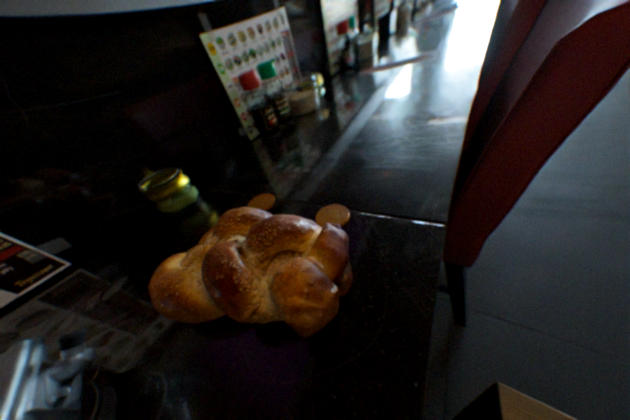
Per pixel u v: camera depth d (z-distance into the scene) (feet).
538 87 0.986
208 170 1.745
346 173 1.225
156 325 0.811
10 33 1.021
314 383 0.559
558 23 1.477
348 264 0.713
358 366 0.560
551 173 3.927
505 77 1.963
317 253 0.642
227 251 0.640
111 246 1.278
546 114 1.025
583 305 2.546
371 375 0.542
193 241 1.123
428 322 0.592
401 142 1.313
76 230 1.216
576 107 0.983
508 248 3.145
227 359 0.657
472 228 1.575
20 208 1.080
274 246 0.659
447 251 1.849
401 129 1.432
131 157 1.341
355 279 0.733
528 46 1.756
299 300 0.524
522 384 2.210
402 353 0.557
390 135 1.414
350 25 2.887
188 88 1.543
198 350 0.700
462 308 2.341
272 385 0.580
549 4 1.663
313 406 0.530
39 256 1.120
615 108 4.709
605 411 2.052
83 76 1.166
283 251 0.692
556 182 3.768
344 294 0.673
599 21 0.853
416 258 0.734
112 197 1.302
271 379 0.590
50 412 0.507
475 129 2.314
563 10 1.488
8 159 1.040
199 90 1.605
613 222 3.117
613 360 2.238
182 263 0.783
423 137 1.287
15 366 0.524
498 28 2.990
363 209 0.973
